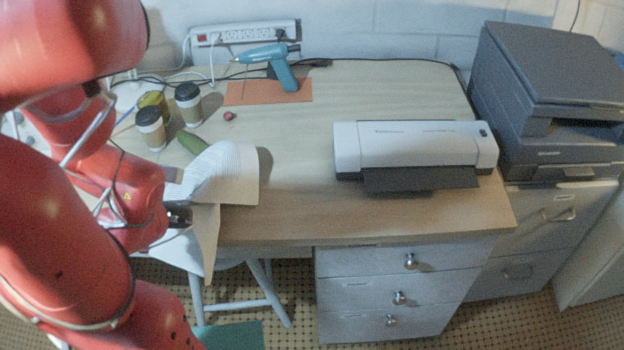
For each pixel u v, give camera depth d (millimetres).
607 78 842
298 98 1066
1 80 154
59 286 213
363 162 845
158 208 589
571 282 1321
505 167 939
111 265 262
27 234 179
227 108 1045
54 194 199
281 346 1346
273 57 992
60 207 202
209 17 1108
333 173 894
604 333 1292
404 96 1077
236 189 801
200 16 1103
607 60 907
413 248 868
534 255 1194
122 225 470
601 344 1261
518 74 858
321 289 990
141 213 488
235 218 813
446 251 887
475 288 1330
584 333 1307
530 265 1244
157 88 1087
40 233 186
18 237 174
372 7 1114
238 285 1506
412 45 1211
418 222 807
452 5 1105
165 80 1144
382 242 803
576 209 1021
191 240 774
